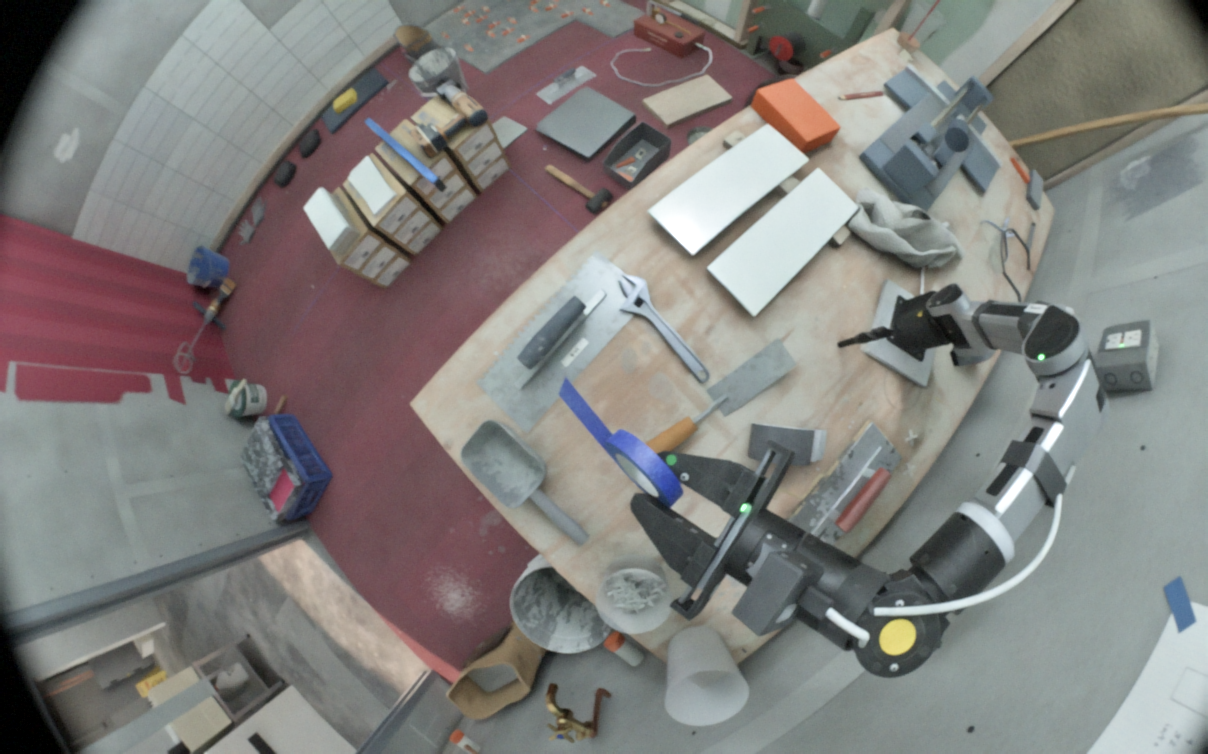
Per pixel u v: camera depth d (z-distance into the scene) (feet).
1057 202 2.003
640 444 0.933
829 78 1.891
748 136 1.874
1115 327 0.844
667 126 4.423
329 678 4.260
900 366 1.769
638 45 4.575
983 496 0.587
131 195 1.789
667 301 1.843
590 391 1.832
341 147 4.586
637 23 4.252
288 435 4.048
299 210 4.555
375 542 4.348
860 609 0.574
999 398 1.722
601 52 4.575
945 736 0.644
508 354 1.837
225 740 1.863
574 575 1.801
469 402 1.836
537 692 3.345
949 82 1.895
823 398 1.819
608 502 1.813
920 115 1.772
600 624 3.405
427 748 2.965
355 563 4.339
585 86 4.547
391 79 4.631
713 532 1.802
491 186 4.499
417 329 4.441
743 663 1.894
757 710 1.470
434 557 4.336
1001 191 1.854
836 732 1.030
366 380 4.427
